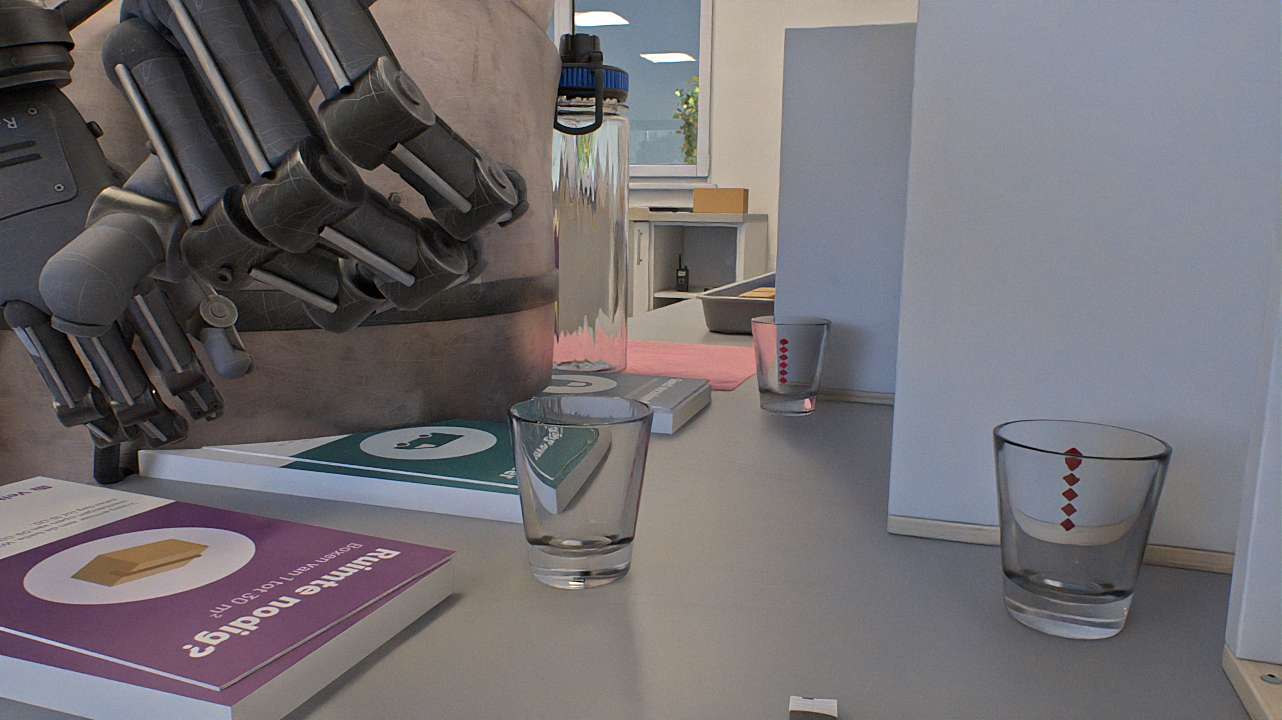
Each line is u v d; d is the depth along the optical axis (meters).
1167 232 0.328
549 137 0.606
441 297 0.490
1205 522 0.338
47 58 0.321
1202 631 0.292
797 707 0.237
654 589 0.318
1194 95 0.319
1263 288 0.321
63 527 0.333
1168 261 0.329
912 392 0.365
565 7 4.979
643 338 0.941
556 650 0.273
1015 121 0.338
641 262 4.442
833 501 0.418
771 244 4.752
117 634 0.251
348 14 0.146
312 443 0.456
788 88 0.620
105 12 0.419
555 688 0.251
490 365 0.528
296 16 0.146
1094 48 0.327
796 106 0.620
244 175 0.156
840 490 0.434
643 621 0.293
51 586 0.282
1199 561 0.341
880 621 0.296
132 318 0.333
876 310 0.623
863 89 0.605
